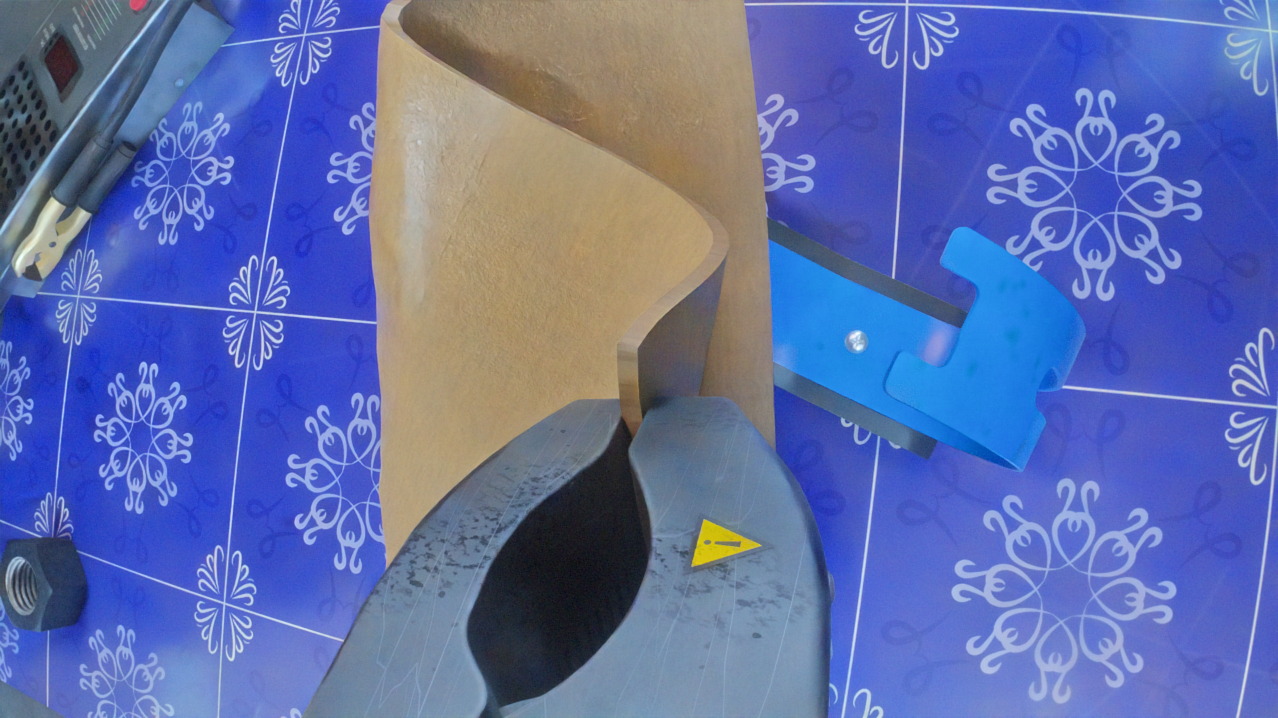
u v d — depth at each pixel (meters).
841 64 0.269
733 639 0.088
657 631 0.091
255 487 0.329
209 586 0.333
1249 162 0.223
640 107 0.212
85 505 0.363
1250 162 0.223
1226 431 0.220
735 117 0.215
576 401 0.154
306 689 0.312
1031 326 0.141
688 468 0.122
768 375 0.241
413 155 0.180
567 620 0.130
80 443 0.367
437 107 0.174
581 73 0.206
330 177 0.331
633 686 0.084
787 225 0.270
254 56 0.354
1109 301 0.235
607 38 0.203
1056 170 0.244
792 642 0.086
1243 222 0.223
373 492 0.310
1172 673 0.218
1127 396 0.231
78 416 0.370
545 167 0.183
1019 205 0.247
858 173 0.264
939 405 0.138
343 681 0.090
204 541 0.335
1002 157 0.250
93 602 0.356
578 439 0.137
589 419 0.144
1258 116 0.223
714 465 0.122
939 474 0.247
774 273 0.244
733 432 0.132
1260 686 0.208
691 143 0.216
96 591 0.356
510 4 0.195
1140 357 0.231
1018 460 0.154
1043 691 0.230
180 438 0.345
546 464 0.129
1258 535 0.213
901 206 0.259
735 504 0.110
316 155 0.335
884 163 0.262
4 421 0.391
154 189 0.366
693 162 0.218
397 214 0.189
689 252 0.191
